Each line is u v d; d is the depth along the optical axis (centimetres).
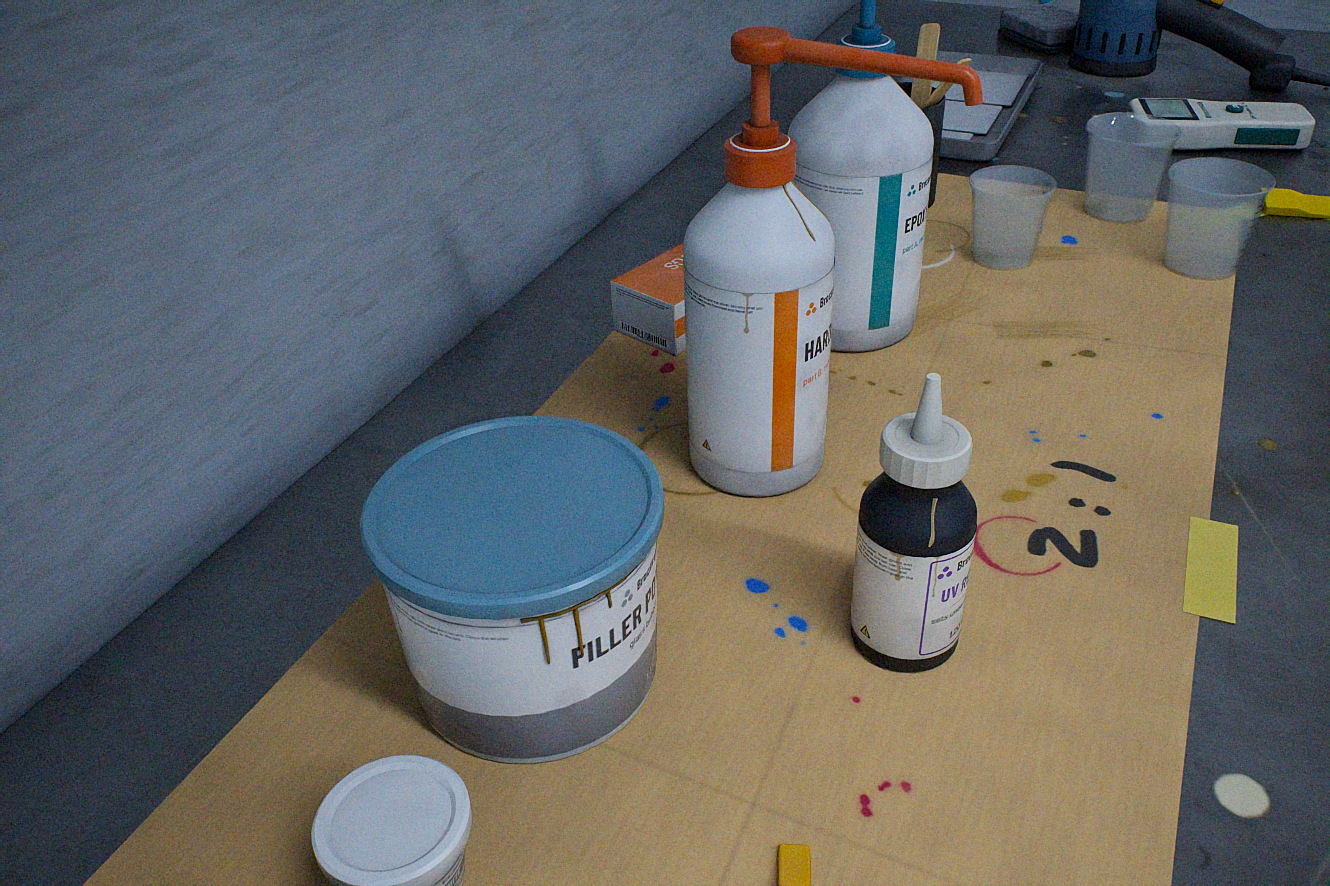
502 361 78.8
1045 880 44.9
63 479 53.5
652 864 46.1
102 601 57.2
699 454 65.6
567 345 80.3
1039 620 56.6
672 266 80.7
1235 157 103.7
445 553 46.4
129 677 55.7
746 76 120.9
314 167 64.2
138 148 53.2
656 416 72.5
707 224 58.2
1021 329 79.8
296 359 66.3
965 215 95.4
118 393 55.3
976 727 51.3
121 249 53.6
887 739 50.9
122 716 53.6
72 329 52.1
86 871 46.9
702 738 51.3
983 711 52.0
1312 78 115.9
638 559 46.4
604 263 90.6
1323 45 129.1
